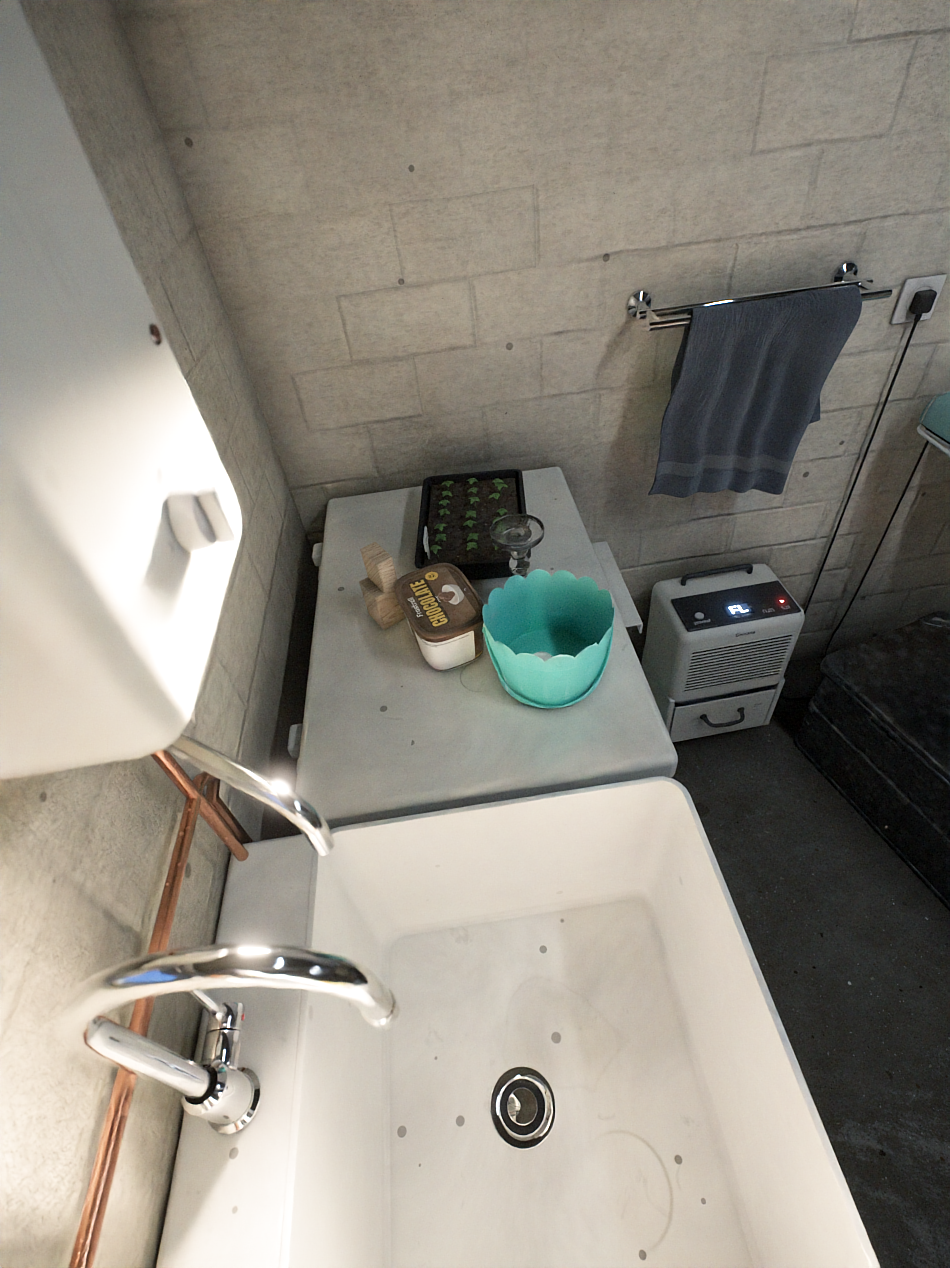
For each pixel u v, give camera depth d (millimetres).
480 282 1145
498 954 972
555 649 1004
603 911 1003
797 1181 600
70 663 267
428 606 973
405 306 1157
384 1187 786
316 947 718
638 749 862
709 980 776
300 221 1046
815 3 936
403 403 1285
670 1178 771
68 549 249
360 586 1063
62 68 684
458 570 1028
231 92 925
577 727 897
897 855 1568
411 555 1221
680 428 1244
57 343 259
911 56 994
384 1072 872
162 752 596
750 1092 688
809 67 987
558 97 975
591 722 901
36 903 466
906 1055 1280
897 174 1106
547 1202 765
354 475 1385
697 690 1647
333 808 840
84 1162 476
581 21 918
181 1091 516
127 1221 513
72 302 275
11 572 234
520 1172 787
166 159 947
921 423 1361
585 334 1233
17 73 259
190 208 1016
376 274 1115
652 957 949
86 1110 486
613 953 958
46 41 659
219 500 344
